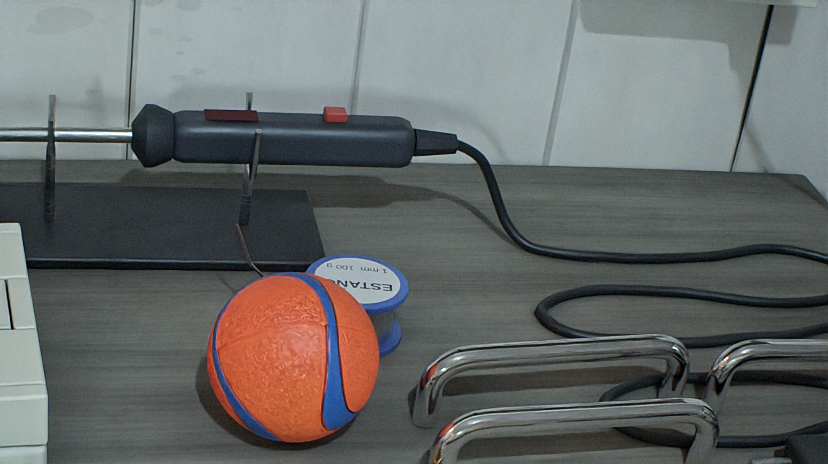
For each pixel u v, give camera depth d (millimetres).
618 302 694
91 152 769
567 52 774
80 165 759
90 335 635
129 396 602
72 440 576
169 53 743
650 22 769
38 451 532
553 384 634
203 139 674
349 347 553
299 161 687
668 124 807
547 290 698
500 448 595
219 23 738
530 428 557
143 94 754
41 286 663
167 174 759
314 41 751
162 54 743
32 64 736
